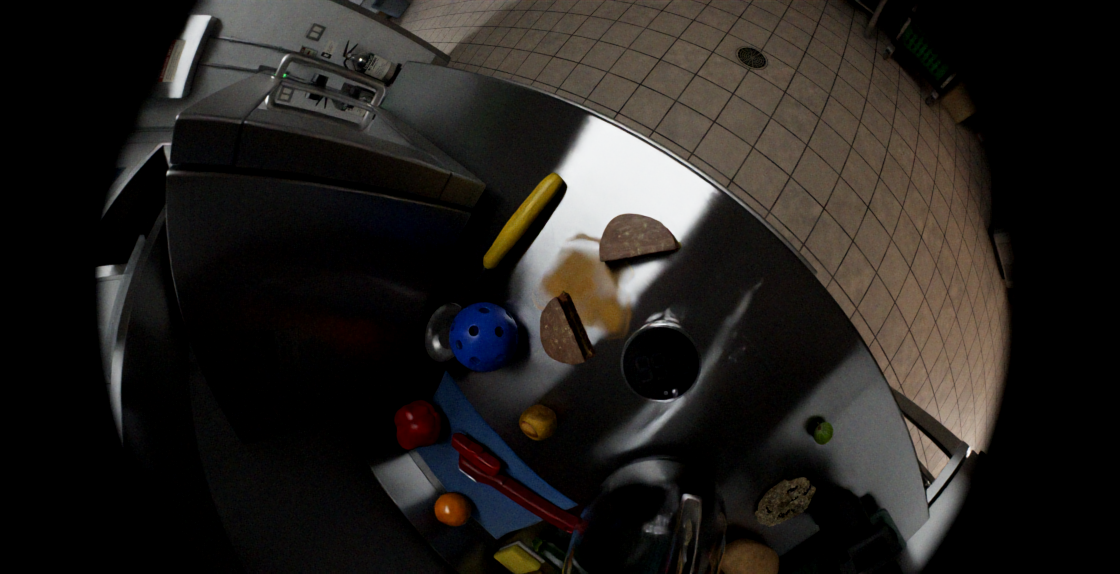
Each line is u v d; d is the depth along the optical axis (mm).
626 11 962
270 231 115
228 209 74
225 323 100
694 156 947
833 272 692
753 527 164
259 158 80
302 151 105
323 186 136
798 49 563
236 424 126
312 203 135
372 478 375
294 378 199
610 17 1012
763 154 801
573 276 254
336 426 406
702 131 914
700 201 197
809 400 153
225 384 108
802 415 155
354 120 316
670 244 188
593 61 1100
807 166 704
